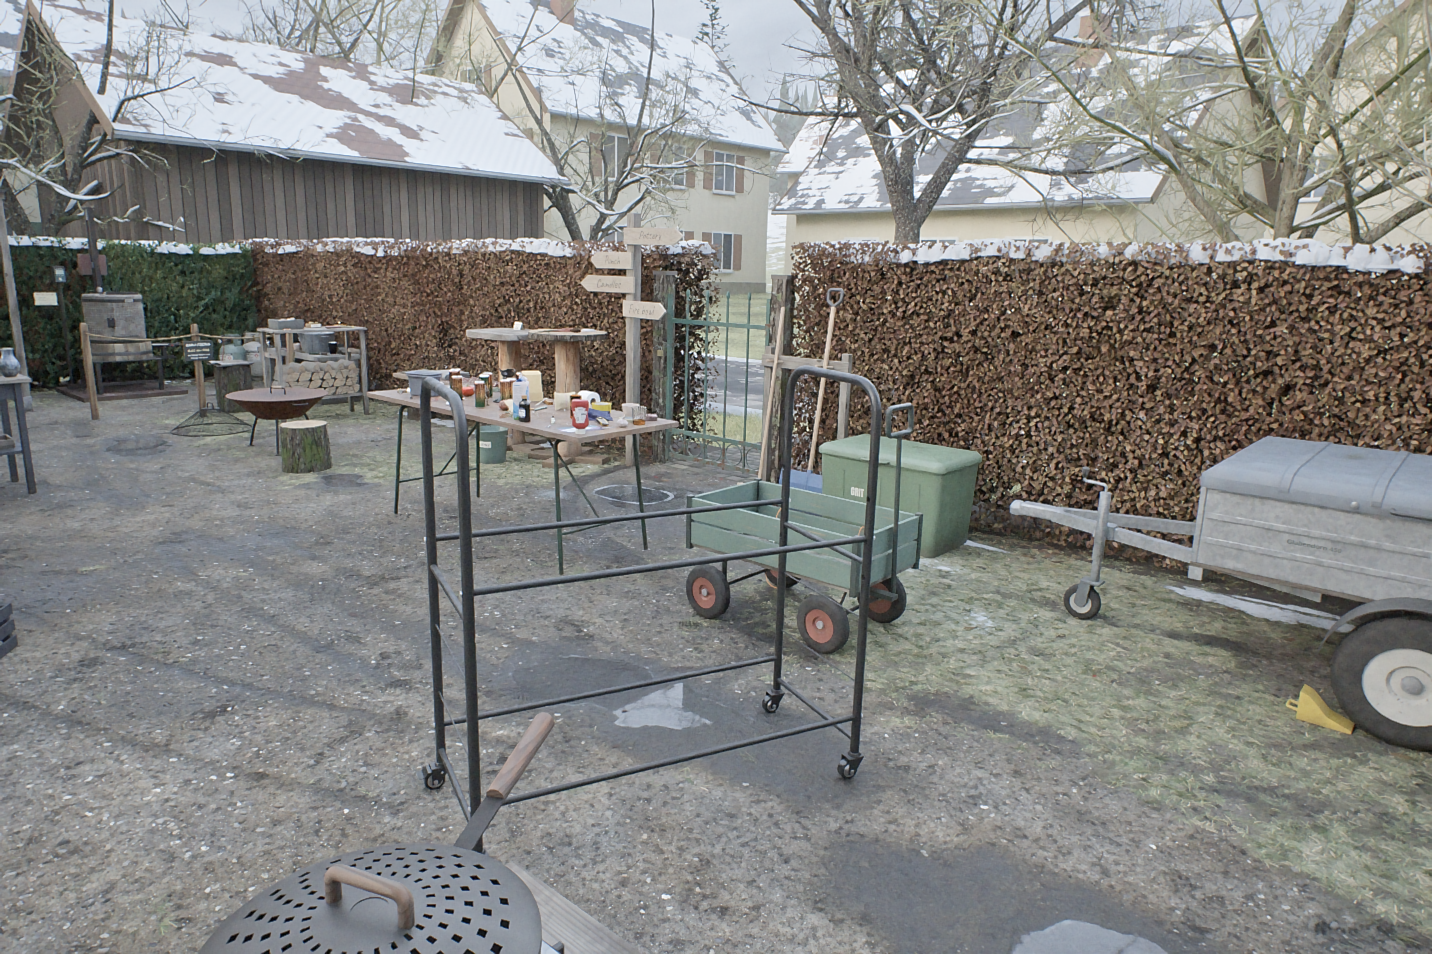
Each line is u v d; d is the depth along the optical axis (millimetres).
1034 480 5561
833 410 6302
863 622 2767
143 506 5745
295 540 5141
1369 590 3260
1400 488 3204
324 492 6201
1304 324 4407
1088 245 4969
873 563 3722
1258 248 4453
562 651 3769
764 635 3987
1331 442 4041
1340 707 3265
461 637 3882
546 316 8170
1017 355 5386
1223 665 3802
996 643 3966
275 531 5299
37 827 2534
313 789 2749
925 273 5807
